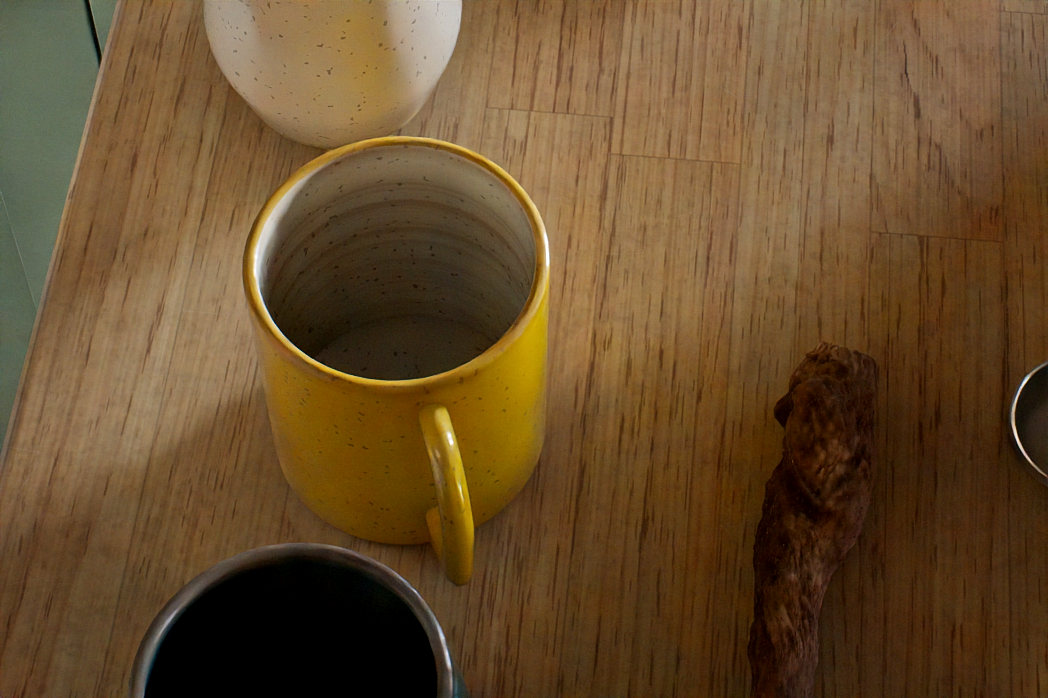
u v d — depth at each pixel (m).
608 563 0.727
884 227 0.800
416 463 0.684
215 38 0.782
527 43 0.842
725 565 0.728
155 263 0.785
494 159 0.813
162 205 0.799
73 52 1.141
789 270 0.789
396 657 0.674
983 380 0.767
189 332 0.771
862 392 0.736
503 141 0.817
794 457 0.722
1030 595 0.724
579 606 0.719
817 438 0.722
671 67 0.837
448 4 0.784
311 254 0.720
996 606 0.722
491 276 0.735
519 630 0.714
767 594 0.702
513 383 0.678
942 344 0.774
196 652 0.658
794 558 0.707
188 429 0.750
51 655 0.706
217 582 0.628
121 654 0.707
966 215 0.804
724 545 0.731
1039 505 0.742
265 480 0.741
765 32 0.847
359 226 0.725
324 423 0.674
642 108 0.826
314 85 0.770
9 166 1.220
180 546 0.727
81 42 1.134
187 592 0.623
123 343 0.768
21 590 0.718
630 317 0.778
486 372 0.660
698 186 0.808
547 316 0.691
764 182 0.810
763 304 0.782
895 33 0.848
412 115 0.814
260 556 0.630
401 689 0.679
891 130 0.823
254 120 0.820
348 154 0.696
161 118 0.819
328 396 0.660
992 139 0.822
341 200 0.711
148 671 0.614
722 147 0.818
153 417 0.752
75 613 0.714
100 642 0.709
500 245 0.717
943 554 0.731
